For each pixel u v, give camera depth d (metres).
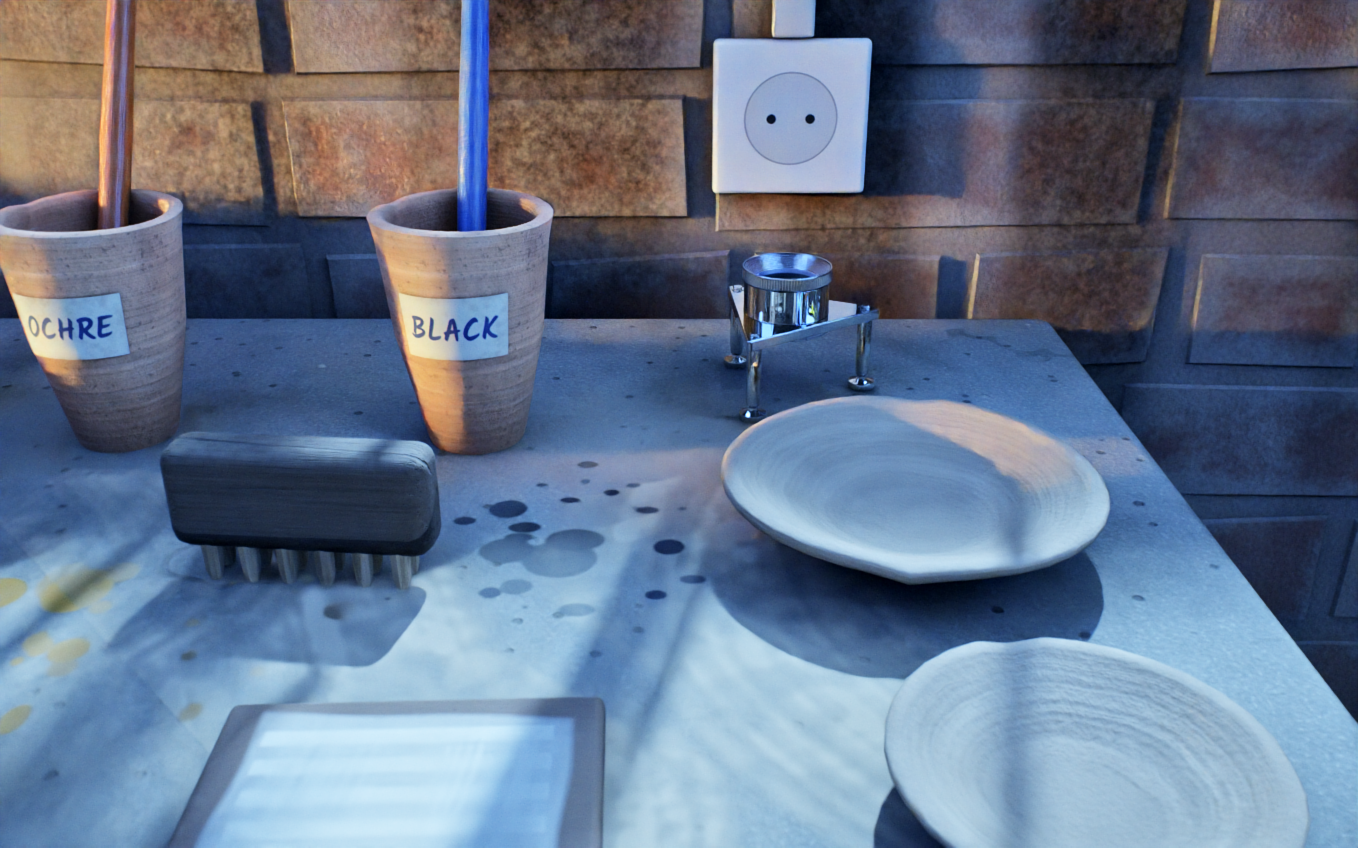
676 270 0.706
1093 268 0.697
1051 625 0.410
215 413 0.577
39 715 0.371
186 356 0.645
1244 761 0.319
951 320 0.684
